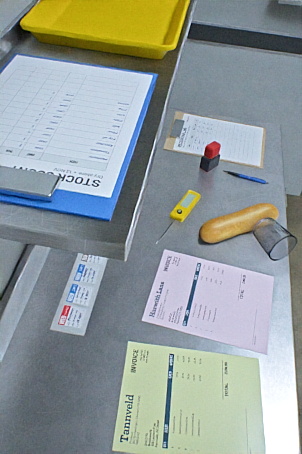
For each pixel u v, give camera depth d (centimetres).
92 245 44.4
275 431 82.8
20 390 85.0
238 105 231.1
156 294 102.3
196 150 140.8
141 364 90.2
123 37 76.0
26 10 74.4
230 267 109.2
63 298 99.8
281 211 124.6
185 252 111.8
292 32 200.6
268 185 132.1
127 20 81.0
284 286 106.4
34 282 101.2
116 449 78.8
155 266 108.0
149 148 55.1
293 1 180.5
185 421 82.9
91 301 99.8
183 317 98.5
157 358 91.3
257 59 212.2
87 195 47.9
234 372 90.3
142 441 80.0
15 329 93.8
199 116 154.6
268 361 92.6
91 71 66.4
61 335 93.6
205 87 227.2
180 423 82.6
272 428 83.2
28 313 96.7
